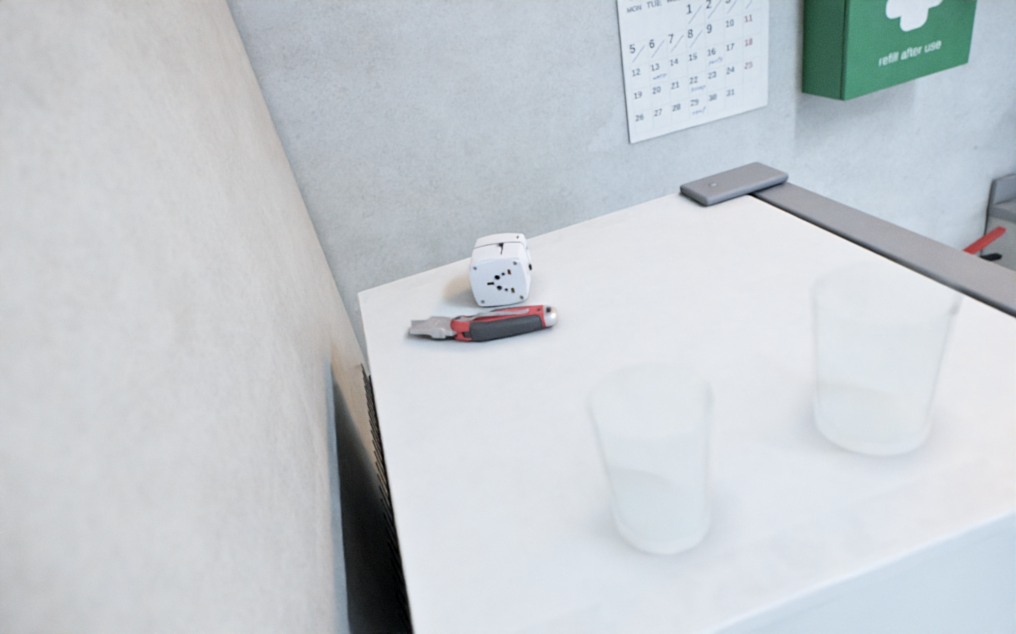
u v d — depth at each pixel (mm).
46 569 186
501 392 574
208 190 513
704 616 356
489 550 428
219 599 293
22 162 246
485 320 646
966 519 370
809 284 610
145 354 299
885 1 1143
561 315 663
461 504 469
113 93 370
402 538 454
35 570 182
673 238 754
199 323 388
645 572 387
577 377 567
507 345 637
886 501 392
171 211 404
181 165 460
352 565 592
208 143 567
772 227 723
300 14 1045
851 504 395
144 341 303
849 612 376
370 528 752
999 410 431
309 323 795
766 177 813
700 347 564
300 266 875
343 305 1281
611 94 1227
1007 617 426
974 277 566
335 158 1160
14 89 258
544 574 402
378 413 590
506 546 427
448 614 393
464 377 607
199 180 496
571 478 466
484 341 654
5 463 184
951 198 1538
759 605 354
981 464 399
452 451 521
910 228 1549
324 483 587
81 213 281
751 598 359
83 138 309
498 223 1291
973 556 381
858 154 1420
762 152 1361
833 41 1193
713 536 398
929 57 1214
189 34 640
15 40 272
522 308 653
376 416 756
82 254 270
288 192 1003
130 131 377
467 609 393
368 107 1134
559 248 801
